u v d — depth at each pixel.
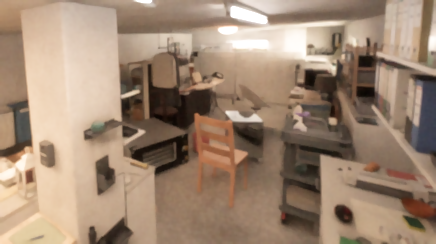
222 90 7.184
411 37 1.120
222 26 4.418
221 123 2.492
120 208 1.530
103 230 1.410
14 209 1.440
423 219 1.224
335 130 2.127
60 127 1.240
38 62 1.298
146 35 7.311
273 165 3.358
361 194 1.432
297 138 2.173
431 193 1.416
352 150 1.954
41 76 1.296
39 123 1.368
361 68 2.540
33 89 1.365
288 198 2.361
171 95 4.639
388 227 1.183
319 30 7.176
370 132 2.028
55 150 1.295
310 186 2.508
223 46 10.173
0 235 1.375
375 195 1.418
